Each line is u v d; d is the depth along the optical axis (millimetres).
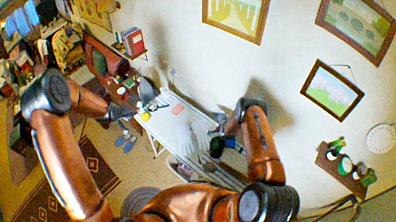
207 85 1168
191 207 441
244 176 952
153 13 1049
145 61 1597
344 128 584
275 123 928
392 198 319
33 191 1451
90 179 265
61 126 238
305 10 451
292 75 672
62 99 250
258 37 662
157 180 1768
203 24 844
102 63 2006
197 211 432
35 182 1548
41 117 205
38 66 3311
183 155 1058
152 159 1919
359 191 507
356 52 384
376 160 469
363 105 454
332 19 387
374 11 232
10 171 1525
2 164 1556
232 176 969
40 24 3603
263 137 400
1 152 1700
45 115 211
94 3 1586
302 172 983
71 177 219
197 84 1243
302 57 583
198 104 1411
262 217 255
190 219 419
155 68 1542
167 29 1068
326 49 481
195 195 465
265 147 378
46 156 204
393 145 346
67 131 252
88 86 1978
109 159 1896
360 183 532
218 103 1210
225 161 916
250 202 302
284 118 855
